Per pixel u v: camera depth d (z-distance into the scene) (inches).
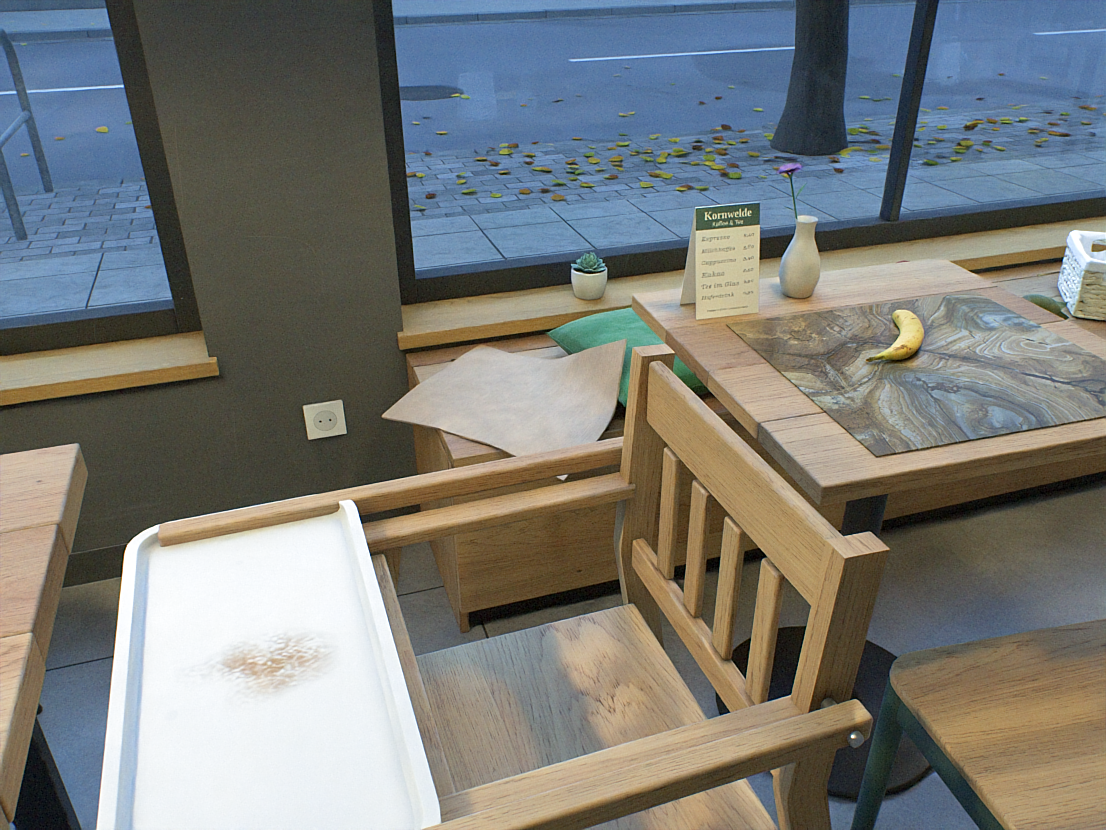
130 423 73.59
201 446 76.43
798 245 56.95
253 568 35.54
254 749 27.90
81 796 60.28
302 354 75.43
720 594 35.14
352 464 81.76
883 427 43.73
